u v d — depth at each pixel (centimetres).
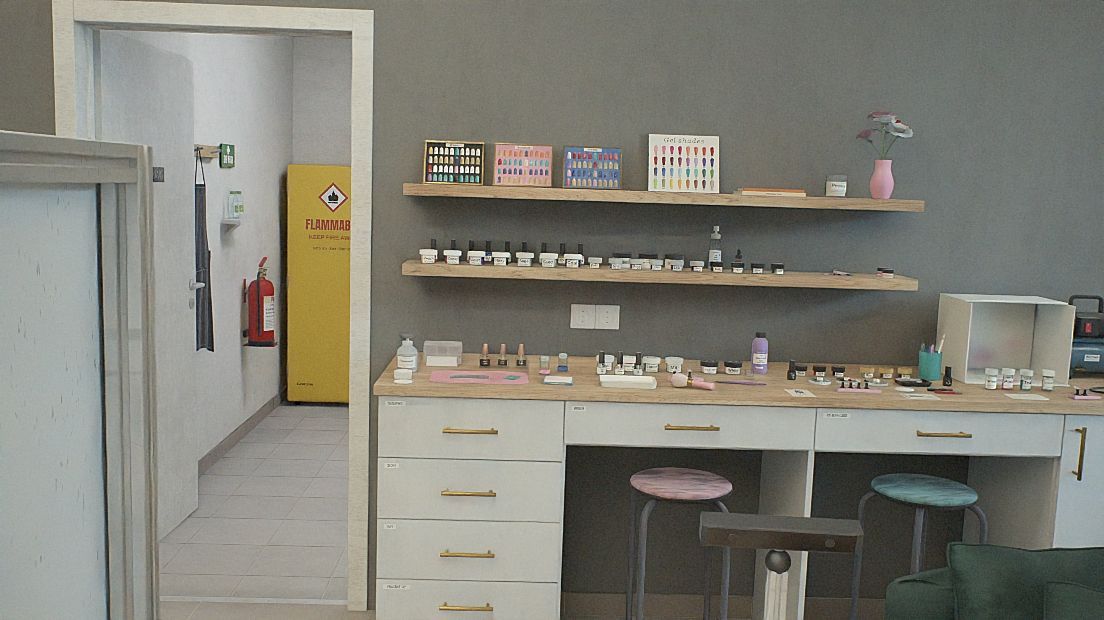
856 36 346.5
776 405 299.5
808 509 307.1
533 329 356.8
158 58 408.6
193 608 364.8
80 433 103.3
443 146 347.0
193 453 464.0
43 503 96.4
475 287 354.5
